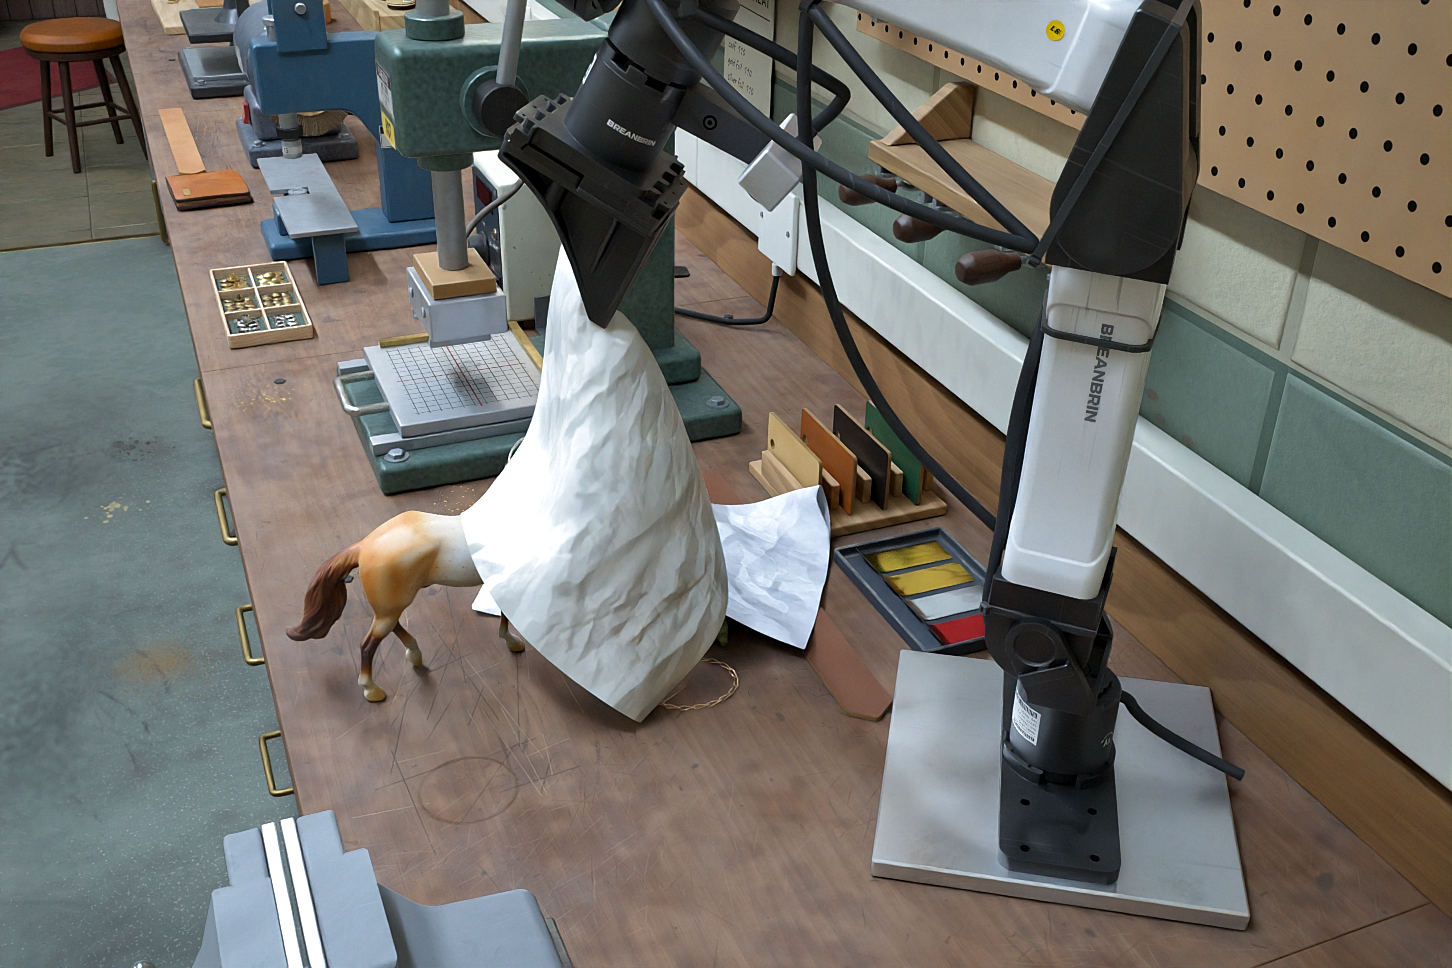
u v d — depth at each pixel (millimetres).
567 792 899
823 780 915
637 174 799
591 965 779
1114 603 1074
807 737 951
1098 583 808
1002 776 886
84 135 5165
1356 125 781
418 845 856
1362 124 777
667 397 907
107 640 2502
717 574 959
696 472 947
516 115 792
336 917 641
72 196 4573
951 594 1096
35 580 2660
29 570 2689
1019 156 1126
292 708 966
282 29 1592
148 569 2701
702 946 793
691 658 957
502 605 927
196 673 2426
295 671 1001
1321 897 836
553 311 909
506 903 721
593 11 783
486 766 919
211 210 1843
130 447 3119
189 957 1893
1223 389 956
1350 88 781
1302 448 896
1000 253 981
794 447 1191
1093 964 788
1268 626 903
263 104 1626
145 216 4423
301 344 1485
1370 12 759
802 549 1150
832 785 911
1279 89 828
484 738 943
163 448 3119
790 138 693
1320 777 901
